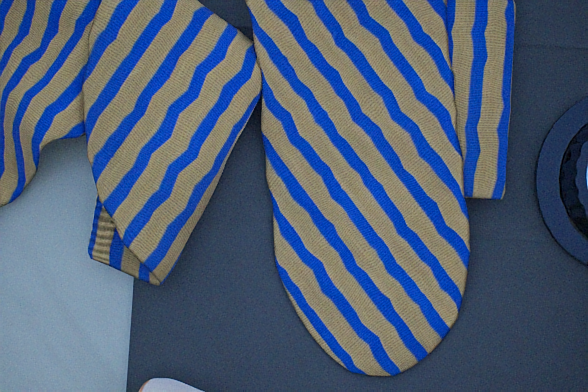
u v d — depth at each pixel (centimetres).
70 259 39.8
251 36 40.0
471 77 38.9
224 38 38.6
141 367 39.4
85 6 37.8
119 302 39.7
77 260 39.8
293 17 38.8
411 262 39.2
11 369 39.7
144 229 37.8
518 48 40.0
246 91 38.5
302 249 39.4
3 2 39.4
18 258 39.8
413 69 39.1
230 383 39.4
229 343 39.5
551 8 40.0
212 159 38.3
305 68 39.1
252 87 38.6
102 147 37.9
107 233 39.1
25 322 39.7
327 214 39.4
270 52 38.7
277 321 39.5
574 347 39.4
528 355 39.4
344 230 39.4
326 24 39.0
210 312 39.5
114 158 38.0
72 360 39.7
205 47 38.3
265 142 39.3
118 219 37.8
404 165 39.1
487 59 38.9
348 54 39.2
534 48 40.0
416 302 39.2
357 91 39.3
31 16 38.9
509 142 39.8
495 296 39.5
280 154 39.4
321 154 39.5
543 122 39.8
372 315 39.2
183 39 38.1
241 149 39.8
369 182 39.3
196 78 38.1
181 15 38.3
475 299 39.5
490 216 39.7
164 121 38.1
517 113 39.9
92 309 39.7
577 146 38.2
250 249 39.6
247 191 39.7
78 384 39.6
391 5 39.0
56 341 39.7
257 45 38.6
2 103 38.8
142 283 39.6
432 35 39.1
